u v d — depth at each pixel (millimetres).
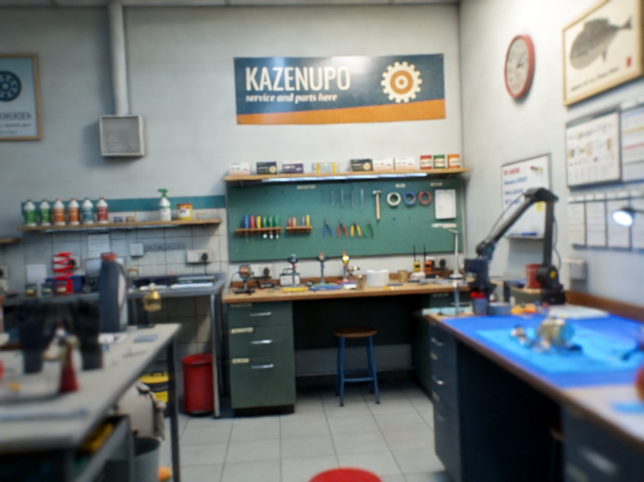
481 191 4124
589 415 1370
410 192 4400
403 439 3330
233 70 4331
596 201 2649
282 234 4363
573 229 2861
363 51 4407
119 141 4174
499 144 3765
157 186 4306
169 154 4308
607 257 2602
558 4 2946
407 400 4039
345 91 4399
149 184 4301
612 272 2569
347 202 4397
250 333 3765
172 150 4309
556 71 2989
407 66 4432
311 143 4392
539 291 3014
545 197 2771
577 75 2764
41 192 4240
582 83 2723
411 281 4063
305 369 4430
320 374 4302
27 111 4206
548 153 3081
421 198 4443
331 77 4389
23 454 1360
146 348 2254
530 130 3310
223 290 4364
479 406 2496
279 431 3540
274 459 3126
